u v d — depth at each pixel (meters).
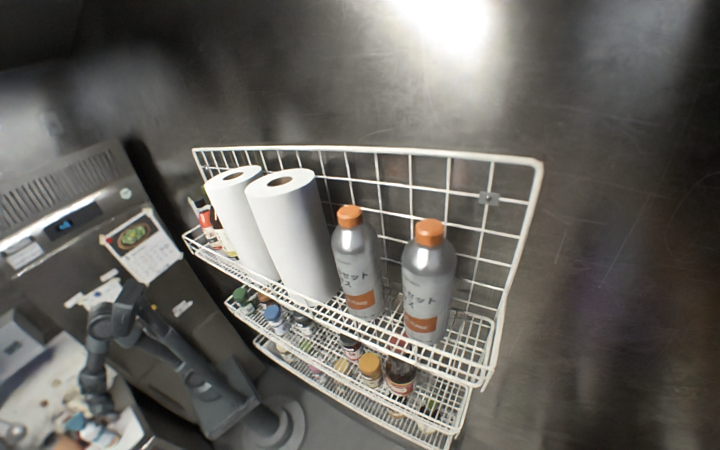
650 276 0.233
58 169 0.642
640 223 0.216
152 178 0.942
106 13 0.486
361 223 0.322
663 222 0.202
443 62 0.238
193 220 0.906
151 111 0.625
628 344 0.290
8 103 0.690
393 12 0.230
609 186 0.217
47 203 0.650
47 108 0.846
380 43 0.256
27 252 0.581
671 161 0.174
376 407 0.906
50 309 0.659
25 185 0.558
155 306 1.043
